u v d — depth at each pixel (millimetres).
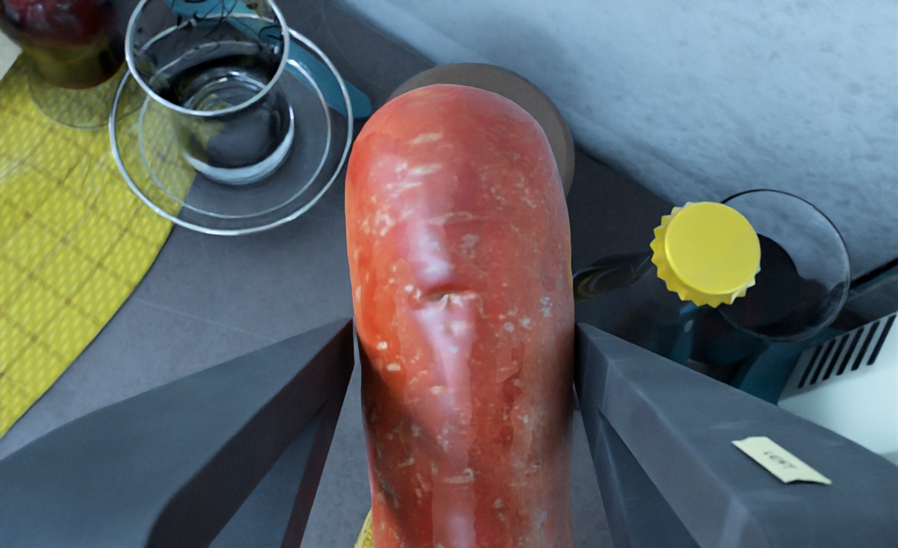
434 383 124
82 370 375
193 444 87
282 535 113
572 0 334
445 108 131
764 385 375
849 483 80
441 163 126
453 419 124
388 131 131
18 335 377
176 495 76
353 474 370
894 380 285
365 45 430
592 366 131
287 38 321
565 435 133
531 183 130
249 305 388
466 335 124
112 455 83
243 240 397
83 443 85
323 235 400
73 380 374
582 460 377
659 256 234
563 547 131
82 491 75
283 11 433
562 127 334
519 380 125
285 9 433
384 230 129
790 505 75
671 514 115
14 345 376
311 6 434
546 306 129
